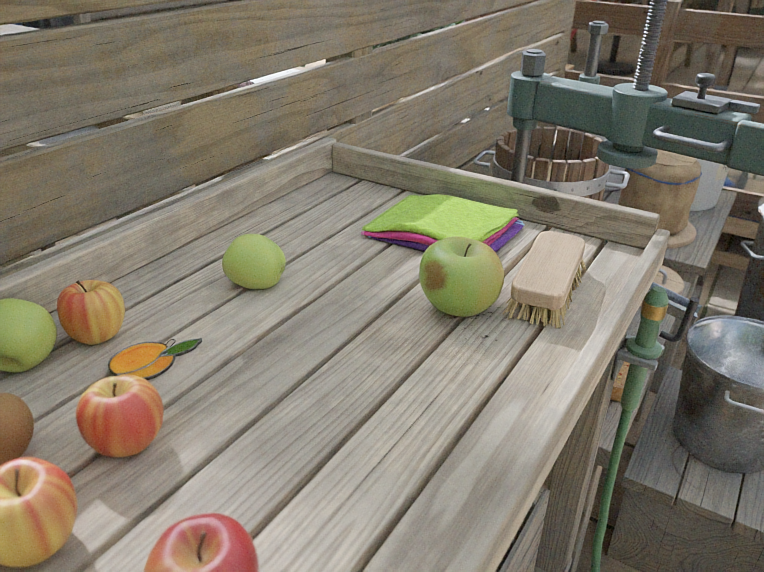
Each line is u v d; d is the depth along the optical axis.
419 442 0.583
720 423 1.309
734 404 1.226
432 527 0.503
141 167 0.901
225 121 1.012
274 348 0.699
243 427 0.599
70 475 0.549
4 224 0.759
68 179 0.812
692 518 1.312
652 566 1.416
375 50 1.321
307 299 0.786
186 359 0.680
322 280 0.825
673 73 5.714
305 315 0.756
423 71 1.497
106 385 0.551
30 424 0.544
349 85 1.266
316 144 1.104
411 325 0.742
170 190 0.957
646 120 1.005
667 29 2.213
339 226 0.961
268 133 1.105
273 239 0.921
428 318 0.755
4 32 1.352
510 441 0.585
